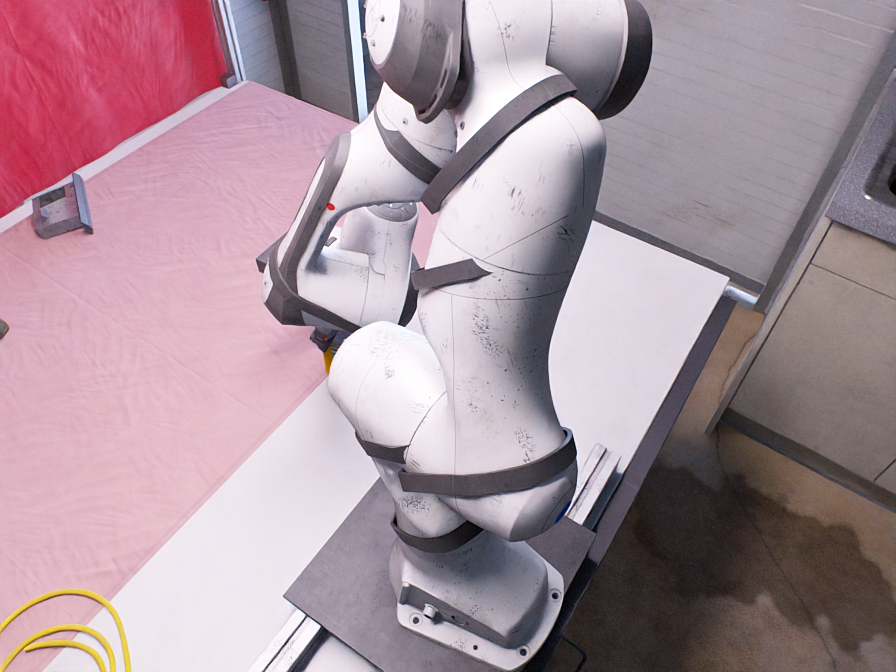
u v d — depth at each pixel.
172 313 1.195
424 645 0.800
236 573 0.898
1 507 0.949
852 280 1.433
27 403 1.065
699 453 1.974
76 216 1.303
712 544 1.793
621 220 2.543
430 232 1.346
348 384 0.600
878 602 1.696
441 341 0.506
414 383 0.575
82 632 0.843
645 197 2.413
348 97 2.903
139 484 0.978
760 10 1.803
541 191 0.432
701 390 2.122
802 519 1.843
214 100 1.650
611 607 1.682
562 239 0.455
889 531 1.822
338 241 0.923
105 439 1.026
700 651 1.616
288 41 2.899
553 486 0.532
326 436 1.039
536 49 0.452
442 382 0.574
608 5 0.475
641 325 1.198
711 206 2.276
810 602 1.695
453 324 0.494
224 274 1.260
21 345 1.141
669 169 2.283
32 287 1.230
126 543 0.920
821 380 1.646
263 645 0.839
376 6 0.444
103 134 1.475
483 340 0.491
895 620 1.666
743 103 1.991
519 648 0.793
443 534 0.666
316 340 0.970
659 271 1.288
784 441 1.939
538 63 0.455
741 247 2.307
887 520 1.843
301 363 1.128
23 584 0.879
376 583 0.848
